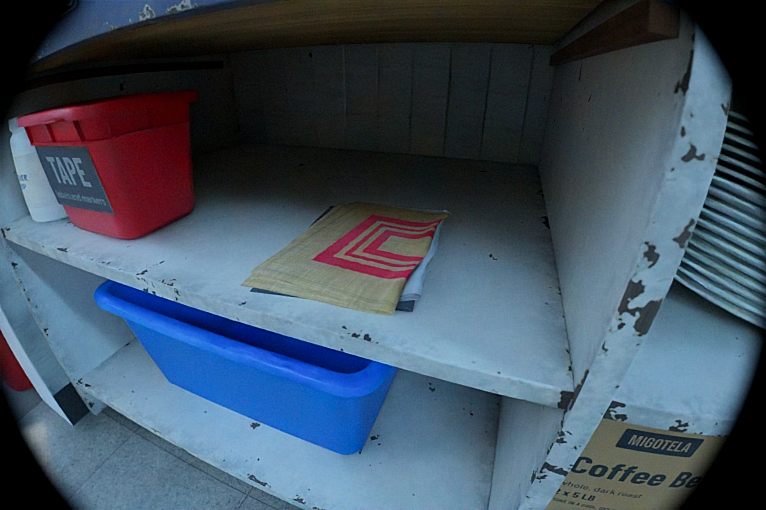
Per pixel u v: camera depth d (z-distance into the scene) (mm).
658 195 145
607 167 231
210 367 519
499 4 242
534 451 285
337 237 405
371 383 380
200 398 627
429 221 442
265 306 298
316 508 460
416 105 789
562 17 271
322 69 826
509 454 405
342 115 863
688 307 289
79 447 614
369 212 477
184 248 396
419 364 251
